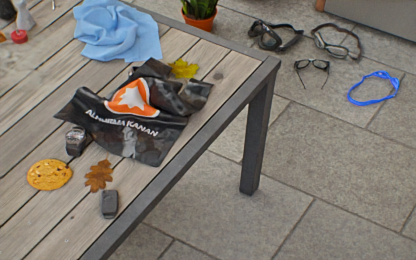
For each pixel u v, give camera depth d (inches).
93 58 66.91
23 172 57.61
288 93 102.58
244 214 87.81
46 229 53.85
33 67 66.26
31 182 56.42
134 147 58.96
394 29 108.44
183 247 84.41
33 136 60.33
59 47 68.24
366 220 87.56
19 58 67.09
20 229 53.82
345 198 89.70
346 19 114.43
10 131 60.69
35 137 60.25
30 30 69.91
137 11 71.35
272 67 66.62
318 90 103.08
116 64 66.67
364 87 103.63
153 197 56.02
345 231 86.25
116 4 72.14
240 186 88.87
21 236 53.39
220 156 94.40
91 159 58.65
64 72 65.82
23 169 57.82
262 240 85.22
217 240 85.14
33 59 67.02
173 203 88.84
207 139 60.31
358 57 107.74
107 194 55.49
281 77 104.89
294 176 92.05
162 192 56.82
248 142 79.15
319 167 93.14
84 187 56.65
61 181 56.47
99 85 64.70
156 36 69.20
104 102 59.43
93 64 66.64
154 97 61.15
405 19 105.68
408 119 99.29
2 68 66.06
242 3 117.00
